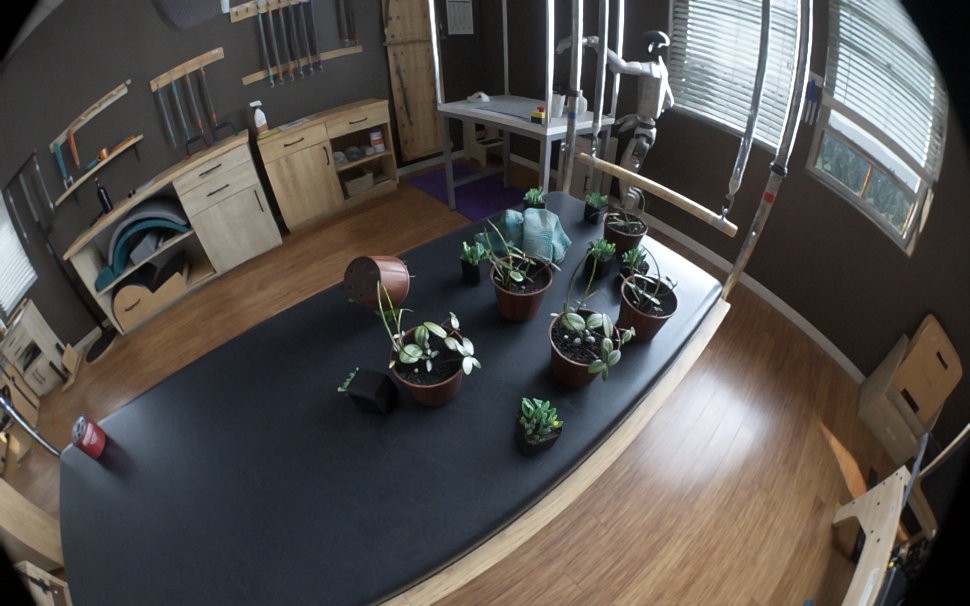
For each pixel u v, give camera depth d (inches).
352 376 20.05
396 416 20.04
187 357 55.92
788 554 20.84
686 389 46.05
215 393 21.06
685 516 31.54
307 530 14.35
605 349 17.62
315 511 15.27
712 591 22.28
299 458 17.72
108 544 8.71
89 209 46.12
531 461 17.45
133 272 60.06
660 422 42.67
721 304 28.68
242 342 25.08
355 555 13.55
